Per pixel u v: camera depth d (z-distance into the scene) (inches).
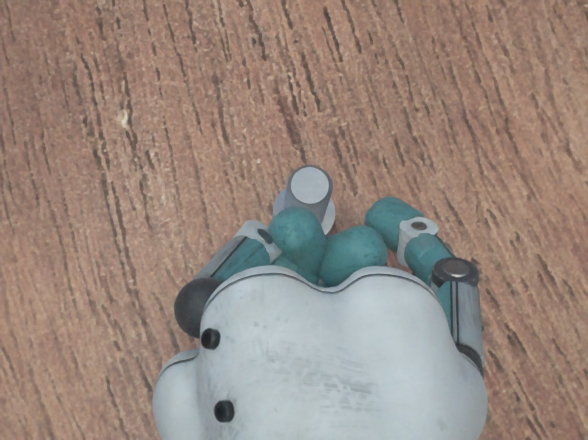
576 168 17.17
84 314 15.97
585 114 17.50
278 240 12.19
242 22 17.72
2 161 16.70
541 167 17.15
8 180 16.60
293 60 17.54
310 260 12.39
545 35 17.94
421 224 13.80
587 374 16.07
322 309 9.46
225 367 9.23
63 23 17.54
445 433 9.18
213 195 16.70
